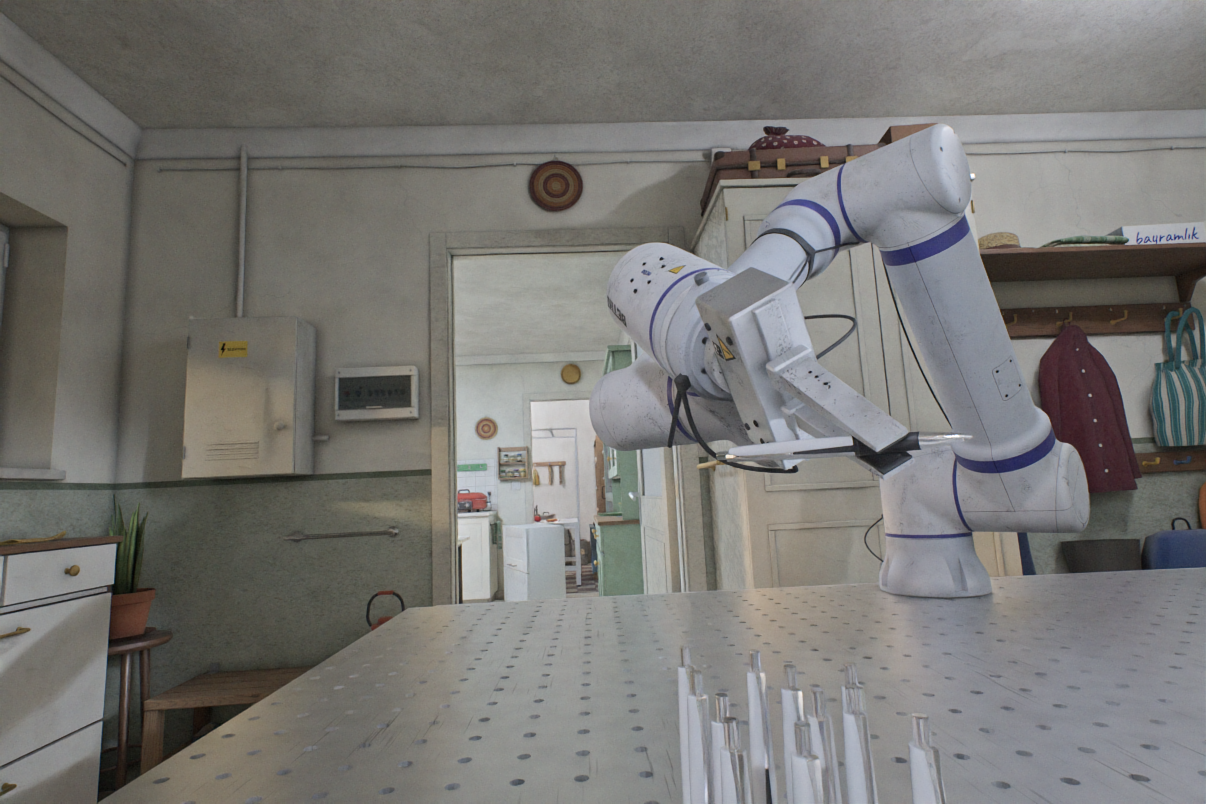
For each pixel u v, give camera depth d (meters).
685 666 0.329
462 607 1.338
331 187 2.635
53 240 2.249
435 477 2.481
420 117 2.551
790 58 2.304
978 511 1.176
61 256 2.243
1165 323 2.650
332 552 2.431
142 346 2.508
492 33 2.109
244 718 0.701
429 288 2.594
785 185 2.125
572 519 8.028
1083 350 2.584
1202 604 1.053
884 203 0.967
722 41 2.198
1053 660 0.783
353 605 2.408
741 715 0.635
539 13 2.032
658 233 2.664
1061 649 0.822
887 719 0.608
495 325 5.688
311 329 2.497
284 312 2.553
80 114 2.320
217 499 2.440
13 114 2.061
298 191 2.626
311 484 2.463
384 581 2.425
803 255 0.953
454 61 2.235
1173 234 2.506
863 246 2.109
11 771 1.642
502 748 0.581
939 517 1.230
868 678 0.735
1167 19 2.212
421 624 1.177
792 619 1.069
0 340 2.193
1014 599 1.157
